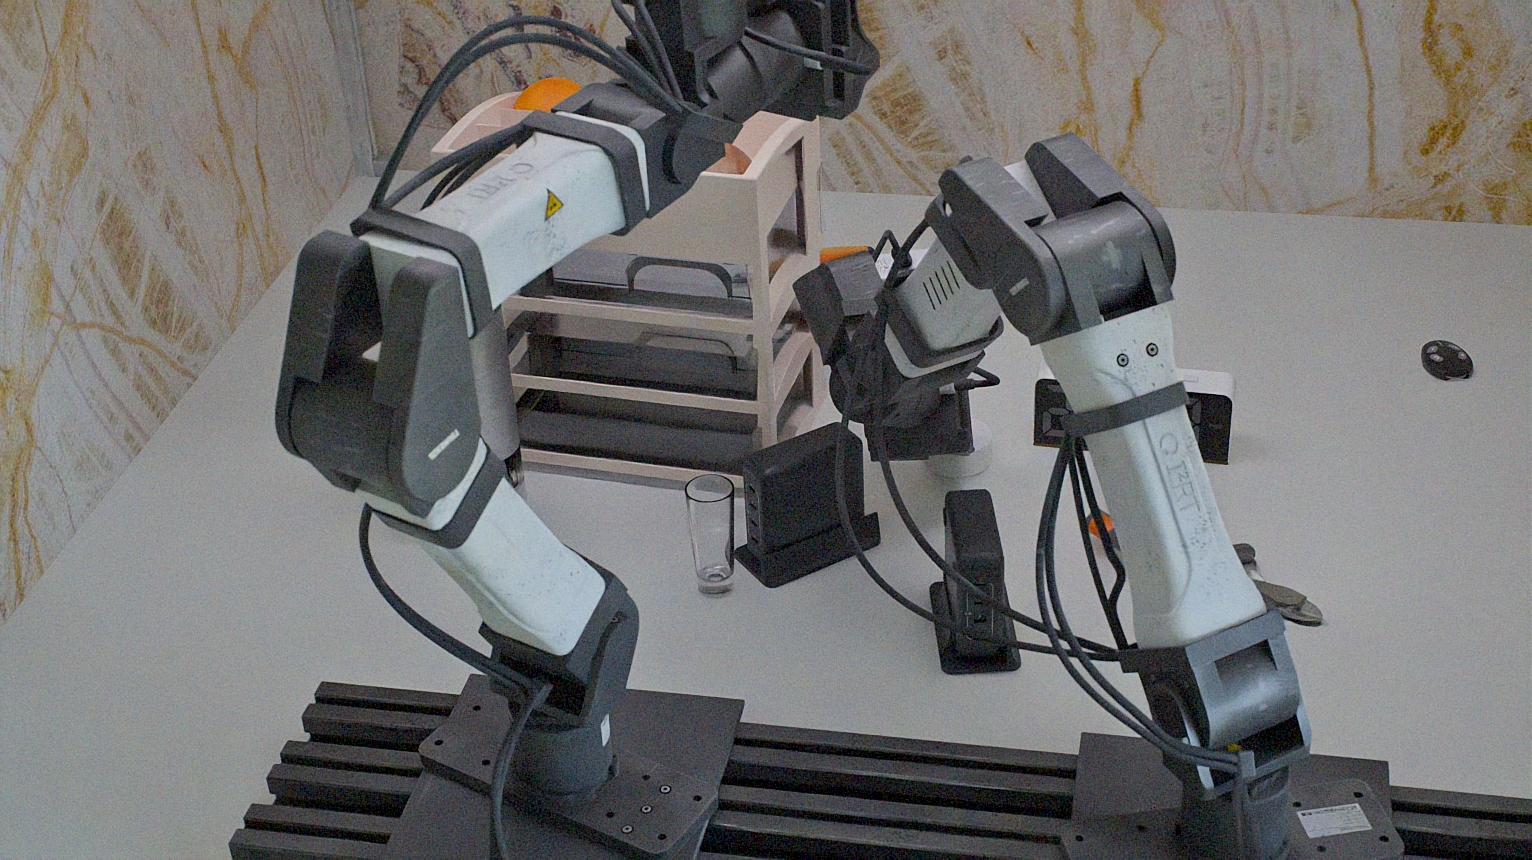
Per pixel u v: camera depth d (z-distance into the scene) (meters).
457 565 1.224
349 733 1.487
